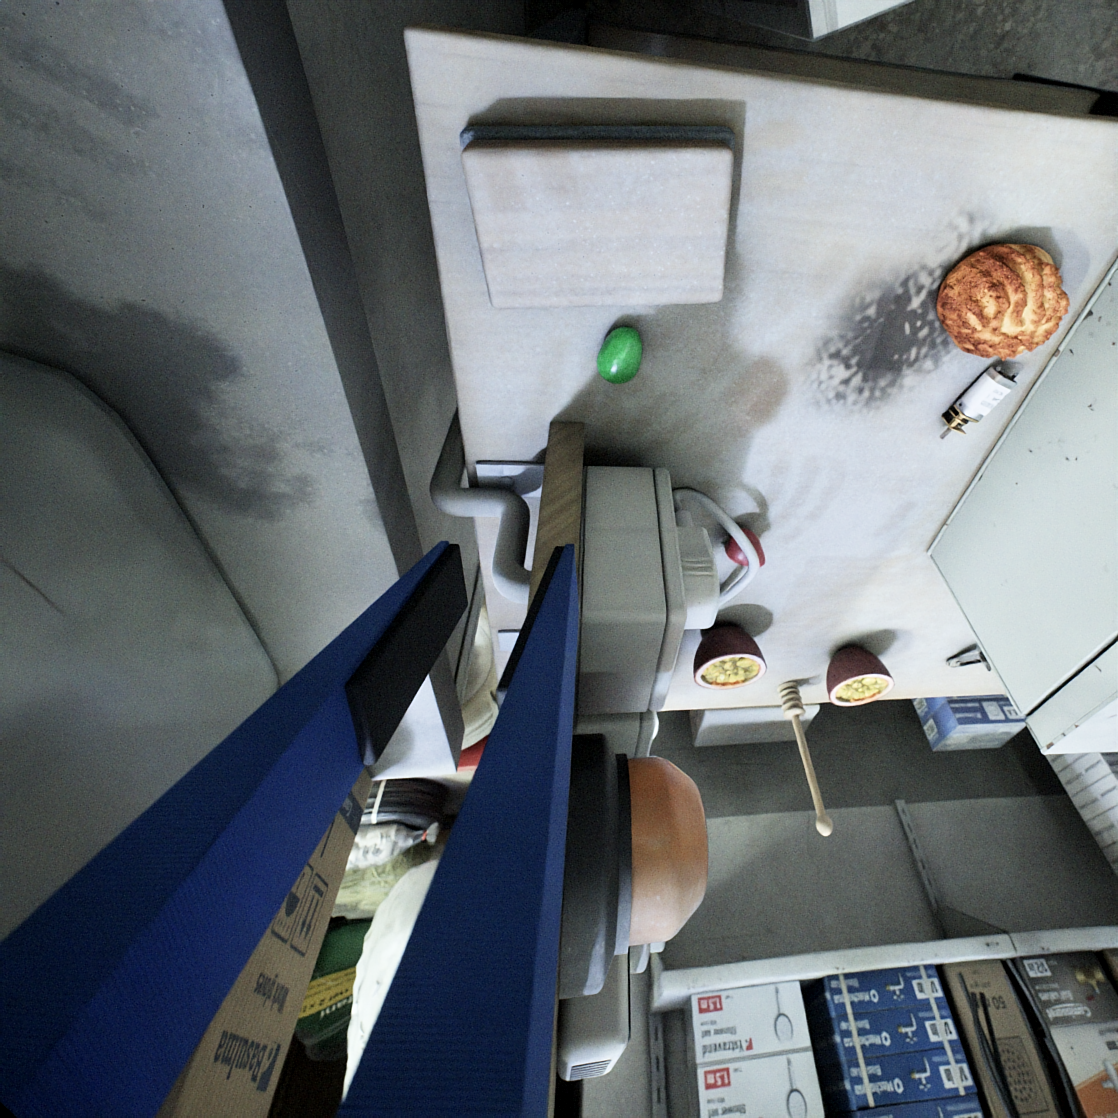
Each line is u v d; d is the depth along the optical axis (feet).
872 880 5.152
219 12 0.468
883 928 4.905
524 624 0.262
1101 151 0.746
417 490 1.109
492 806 0.178
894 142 0.711
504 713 0.212
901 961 4.033
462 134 0.624
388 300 0.910
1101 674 0.852
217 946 0.175
